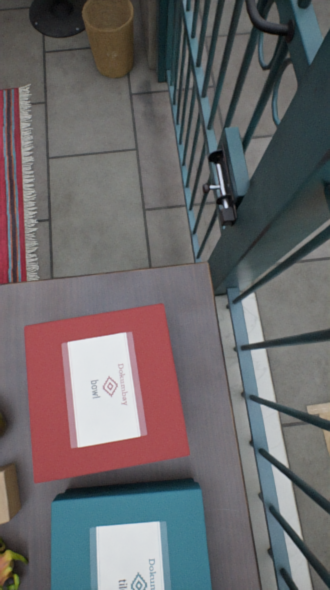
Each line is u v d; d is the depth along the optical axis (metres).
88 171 1.468
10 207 1.419
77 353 0.406
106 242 1.382
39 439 0.382
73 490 0.443
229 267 0.630
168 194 1.437
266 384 0.789
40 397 0.394
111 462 0.376
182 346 0.500
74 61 1.624
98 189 1.445
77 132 1.520
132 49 1.518
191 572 0.382
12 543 0.436
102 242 1.382
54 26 1.667
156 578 0.380
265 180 0.411
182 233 1.391
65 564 0.385
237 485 0.452
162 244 1.379
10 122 1.529
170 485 0.422
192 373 0.490
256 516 0.720
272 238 0.464
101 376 0.399
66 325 0.415
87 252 1.371
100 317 0.418
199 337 0.503
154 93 1.573
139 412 0.389
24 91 1.579
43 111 1.550
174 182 1.452
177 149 1.366
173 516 0.396
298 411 0.480
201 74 0.875
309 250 0.396
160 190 1.442
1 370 0.492
